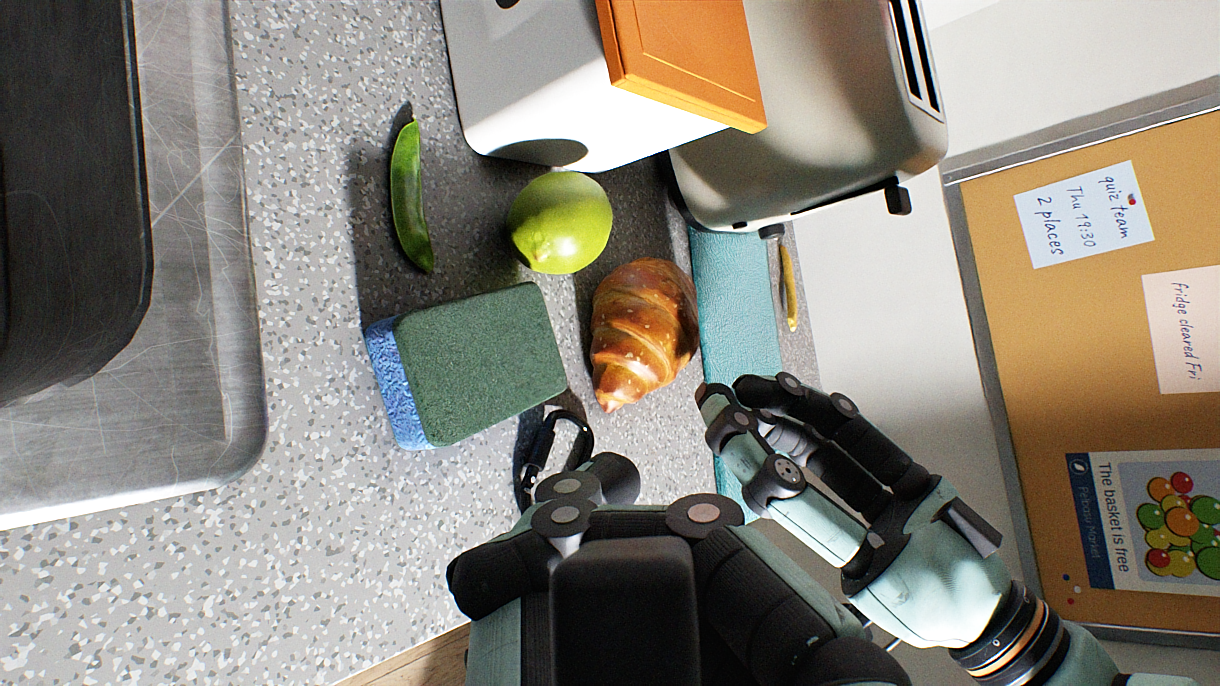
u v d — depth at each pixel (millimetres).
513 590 182
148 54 263
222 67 282
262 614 261
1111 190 965
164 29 269
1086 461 988
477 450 355
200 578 247
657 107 355
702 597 172
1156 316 936
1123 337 960
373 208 332
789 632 146
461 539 338
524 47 344
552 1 329
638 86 311
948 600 350
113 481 229
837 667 135
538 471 374
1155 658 954
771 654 146
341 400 301
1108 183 967
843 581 378
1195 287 910
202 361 258
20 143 332
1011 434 1050
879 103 439
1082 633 360
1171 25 931
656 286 428
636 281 429
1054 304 1011
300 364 290
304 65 317
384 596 301
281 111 304
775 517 380
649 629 79
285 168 300
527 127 359
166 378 248
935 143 494
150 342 246
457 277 365
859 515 1213
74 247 291
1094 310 981
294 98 310
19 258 334
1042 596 1023
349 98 332
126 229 259
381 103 347
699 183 523
